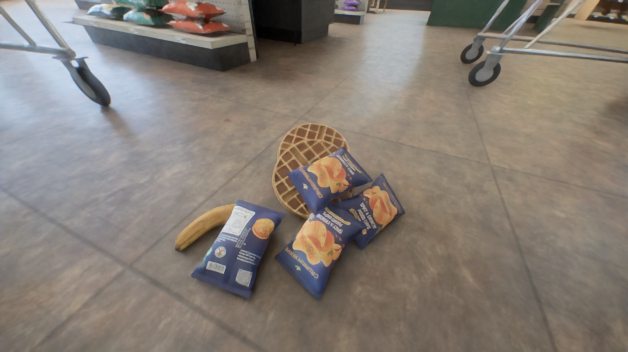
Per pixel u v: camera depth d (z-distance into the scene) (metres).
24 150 0.534
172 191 0.451
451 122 0.767
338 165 0.363
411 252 0.368
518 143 0.670
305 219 0.409
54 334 0.267
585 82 1.209
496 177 0.537
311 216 0.350
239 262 0.300
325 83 1.050
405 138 0.668
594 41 2.515
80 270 0.324
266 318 0.285
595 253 0.388
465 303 0.313
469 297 0.319
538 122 0.791
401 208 0.423
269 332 0.274
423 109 0.848
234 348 0.261
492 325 0.294
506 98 0.972
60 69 0.989
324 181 0.344
